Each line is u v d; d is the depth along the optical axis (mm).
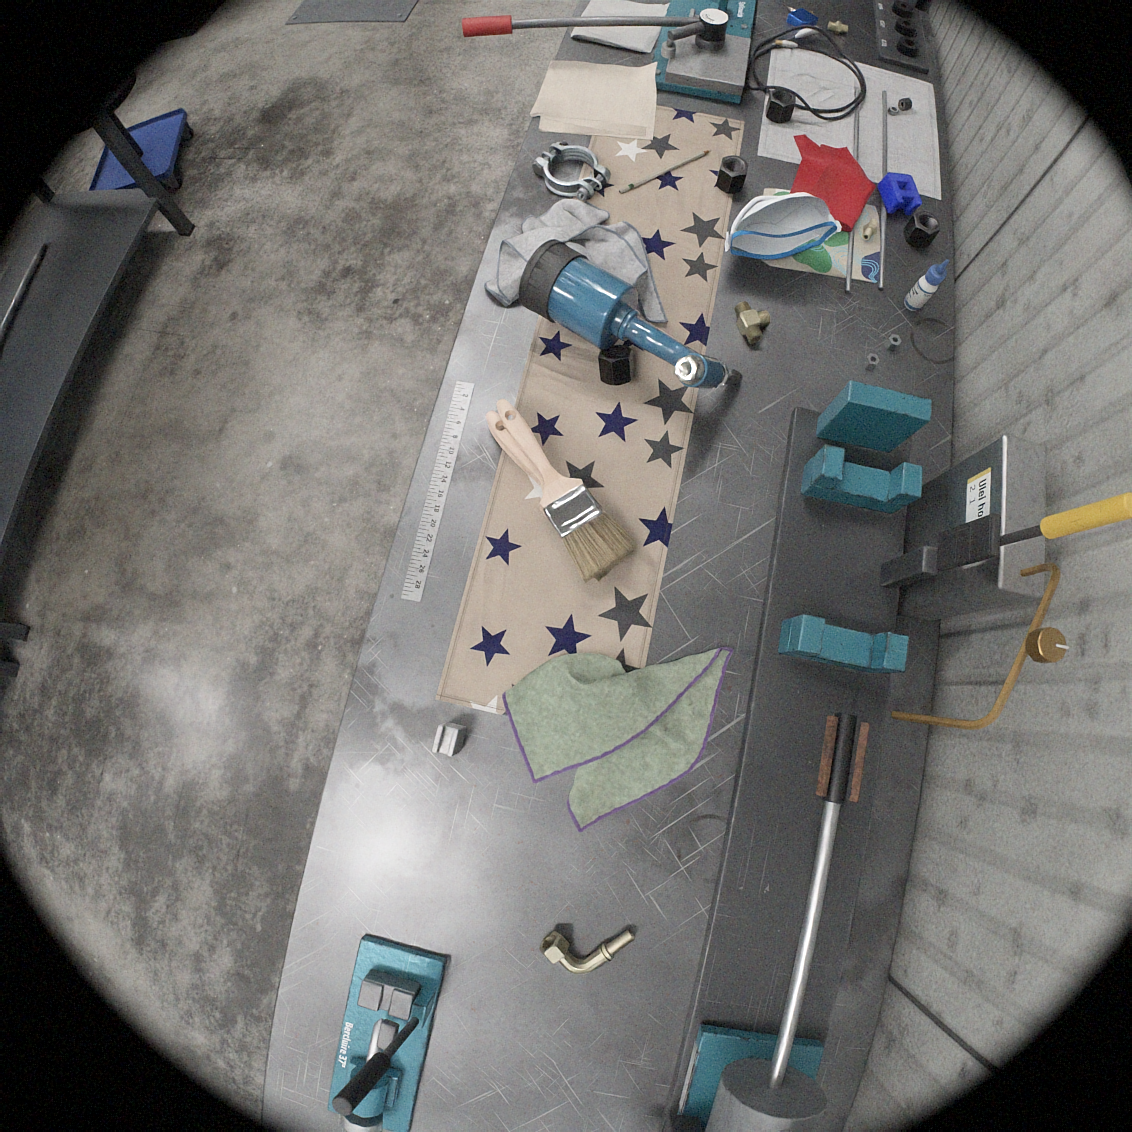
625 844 639
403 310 1792
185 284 1829
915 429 651
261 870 1423
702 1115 534
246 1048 1309
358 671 682
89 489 1664
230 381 1741
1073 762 455
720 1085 500
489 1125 564
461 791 652
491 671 681
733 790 648
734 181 812
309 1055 580
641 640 689
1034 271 637
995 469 540
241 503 1650
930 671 680
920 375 769
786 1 957
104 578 1600
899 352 777
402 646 689
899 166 855
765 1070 525
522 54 2063
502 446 731
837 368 771
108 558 1613
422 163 1932
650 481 734
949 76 922
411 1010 550
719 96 878
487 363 773
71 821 1438
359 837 639
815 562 690
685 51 867
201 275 1836
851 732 568
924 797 671
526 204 833
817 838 620
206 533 1630
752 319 760
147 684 1531
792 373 769
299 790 1472
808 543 696
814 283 802
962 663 662
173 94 2073
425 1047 577
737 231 733
